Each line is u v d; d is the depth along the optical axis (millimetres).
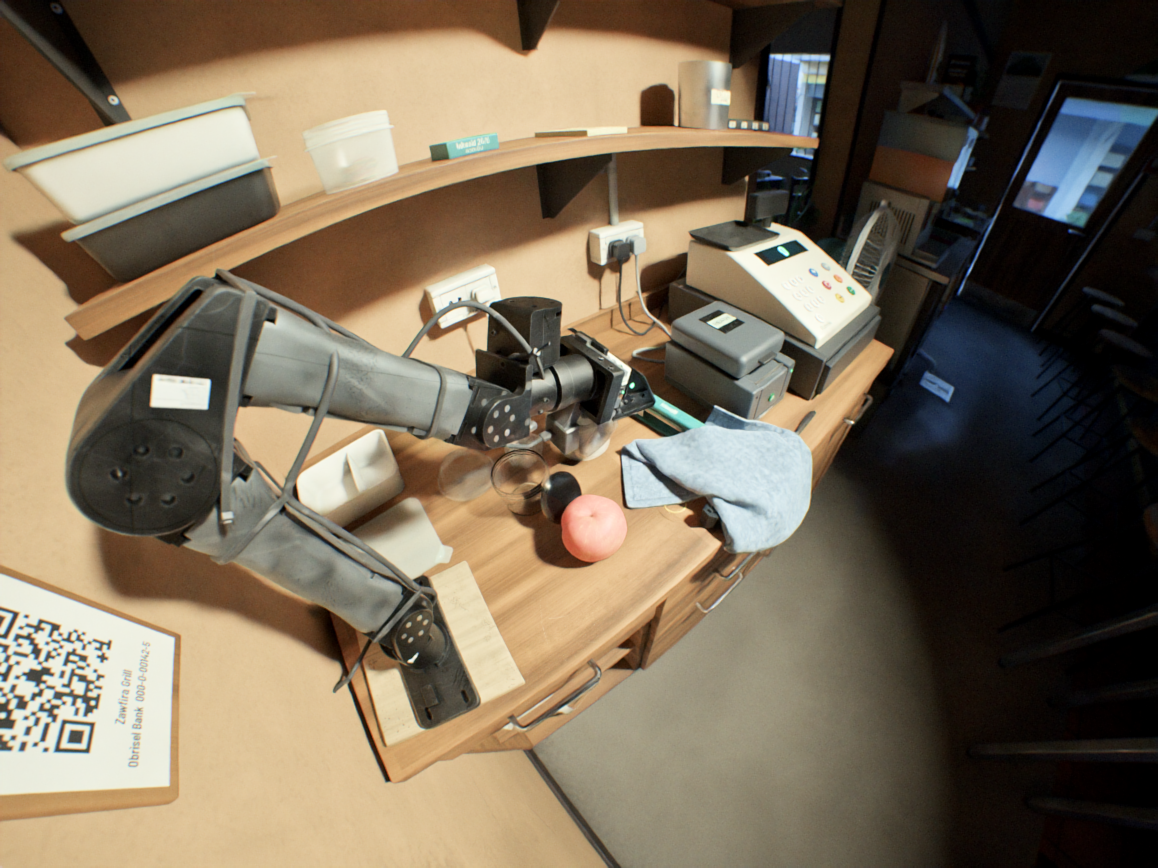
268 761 198
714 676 1106
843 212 1417
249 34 245
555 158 386
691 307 811
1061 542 1193
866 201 1286
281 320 152
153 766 119
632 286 894
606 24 467
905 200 1152
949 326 2622
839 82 1053
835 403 671
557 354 384
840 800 767
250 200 242
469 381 296
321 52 297
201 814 130
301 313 181
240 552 162
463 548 509
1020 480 1471
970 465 1584
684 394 708
